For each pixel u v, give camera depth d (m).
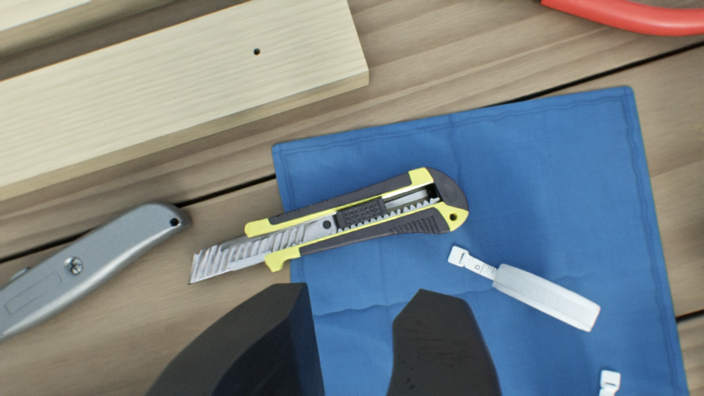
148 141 0.244
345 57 0.238
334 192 0.257
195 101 0.241
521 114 0.254
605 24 0.249
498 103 0.257
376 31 0.263
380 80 0.261
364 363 0.248
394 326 0.112
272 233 0.248
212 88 0.241
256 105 0.239
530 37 0.258
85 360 0.259
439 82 0.259
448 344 0.104
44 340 0.261
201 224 0.261
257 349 0.110
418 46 0.261
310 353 0.147
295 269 0.255
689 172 0.247
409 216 0.242
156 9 0.272
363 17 0.264
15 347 0.262
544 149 0.252
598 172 0.249
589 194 0.248
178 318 0.257
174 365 0.101
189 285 0.258
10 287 0.246
